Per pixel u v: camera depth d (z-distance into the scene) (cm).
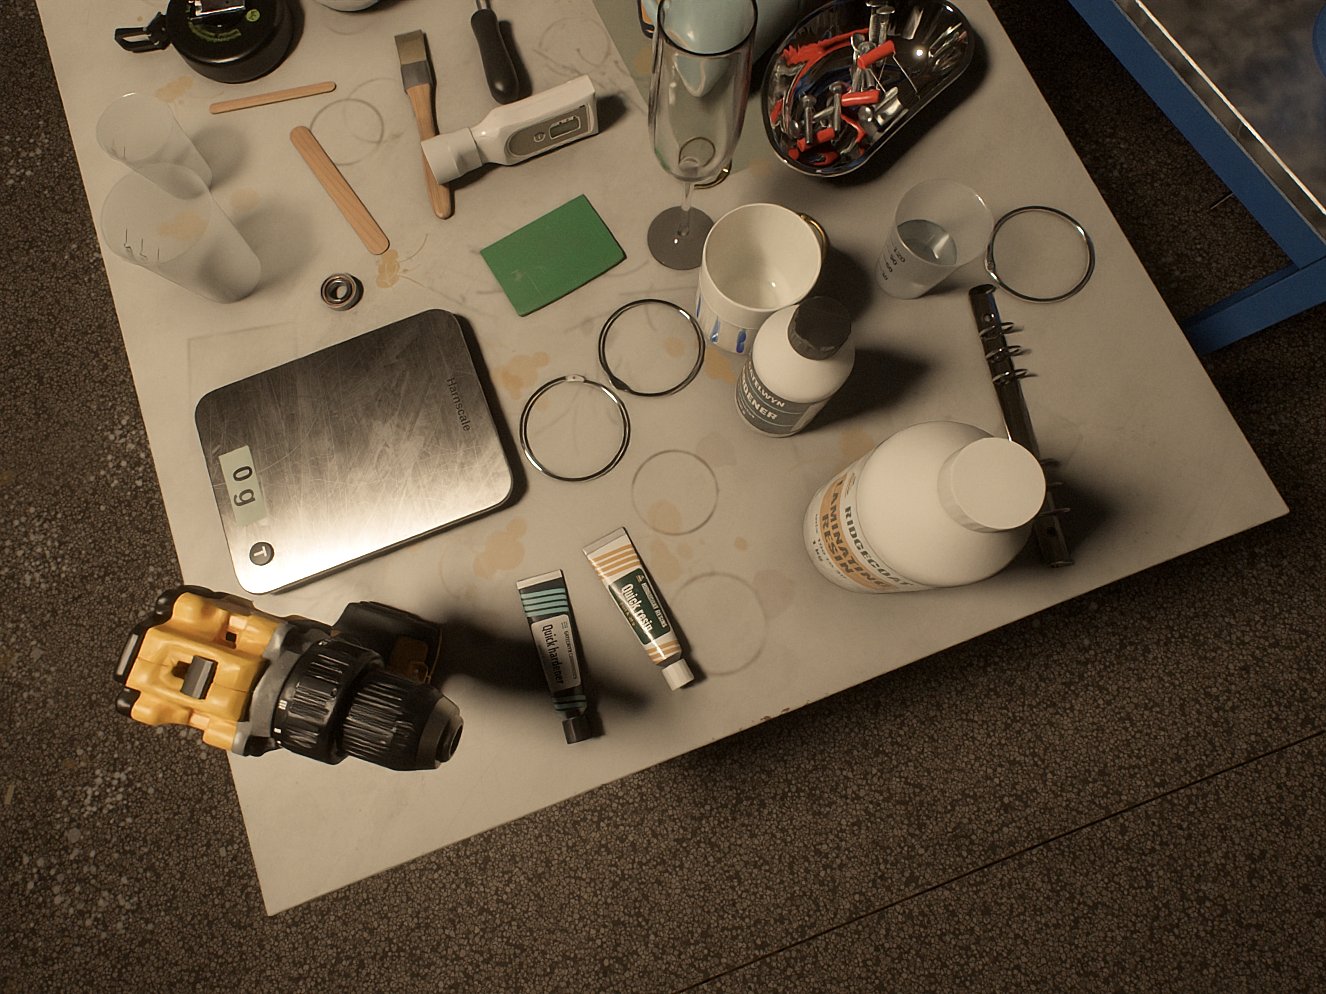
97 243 154.6
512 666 50.0
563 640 49.2
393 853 47.9
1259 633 130.2
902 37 57.4
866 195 56.2
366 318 55.7
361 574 51.7
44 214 156.5
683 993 121.9
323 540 50.5
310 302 56.1
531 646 50.3
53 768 133.0
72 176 158.1
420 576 51.5
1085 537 50.4
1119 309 53.6
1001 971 120.9
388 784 48.8
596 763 48.6
